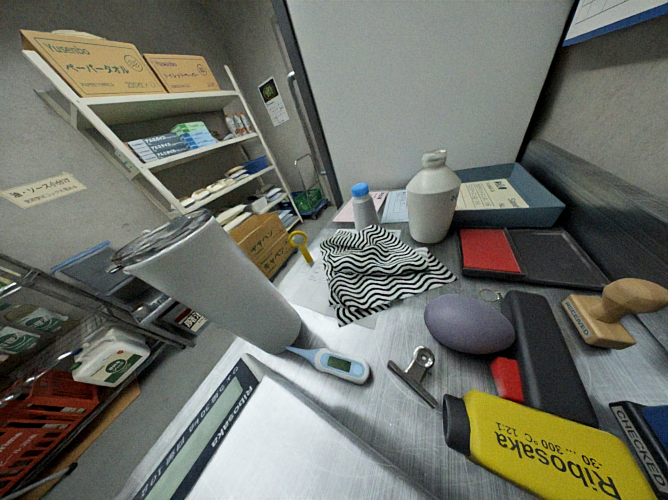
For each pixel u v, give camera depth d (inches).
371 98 16.51
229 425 5.12
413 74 14.16
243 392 5.91
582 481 3.24
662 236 5.36
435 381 6.27
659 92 6.45
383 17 12.65
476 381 5.93
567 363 4.67
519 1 10.00
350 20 13.43
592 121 9.28
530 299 6.27
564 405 4.12
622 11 6.61
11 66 33.71
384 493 2.88
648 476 3.73
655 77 6.59
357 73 15.61
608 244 7.02
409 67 13.97
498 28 10.96
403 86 14.95
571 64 11.00
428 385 6.25
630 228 6.27
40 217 38.15
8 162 34.44
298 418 4.05
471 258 9.39
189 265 4.77
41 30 36.03
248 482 3.44
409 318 8.41
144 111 45.76
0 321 34.95
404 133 17.43
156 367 49.70
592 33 7.99
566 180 9.55
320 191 102.28
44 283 39.21
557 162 10.35
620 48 7.98
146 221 54.11
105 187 46.19
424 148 17.62
